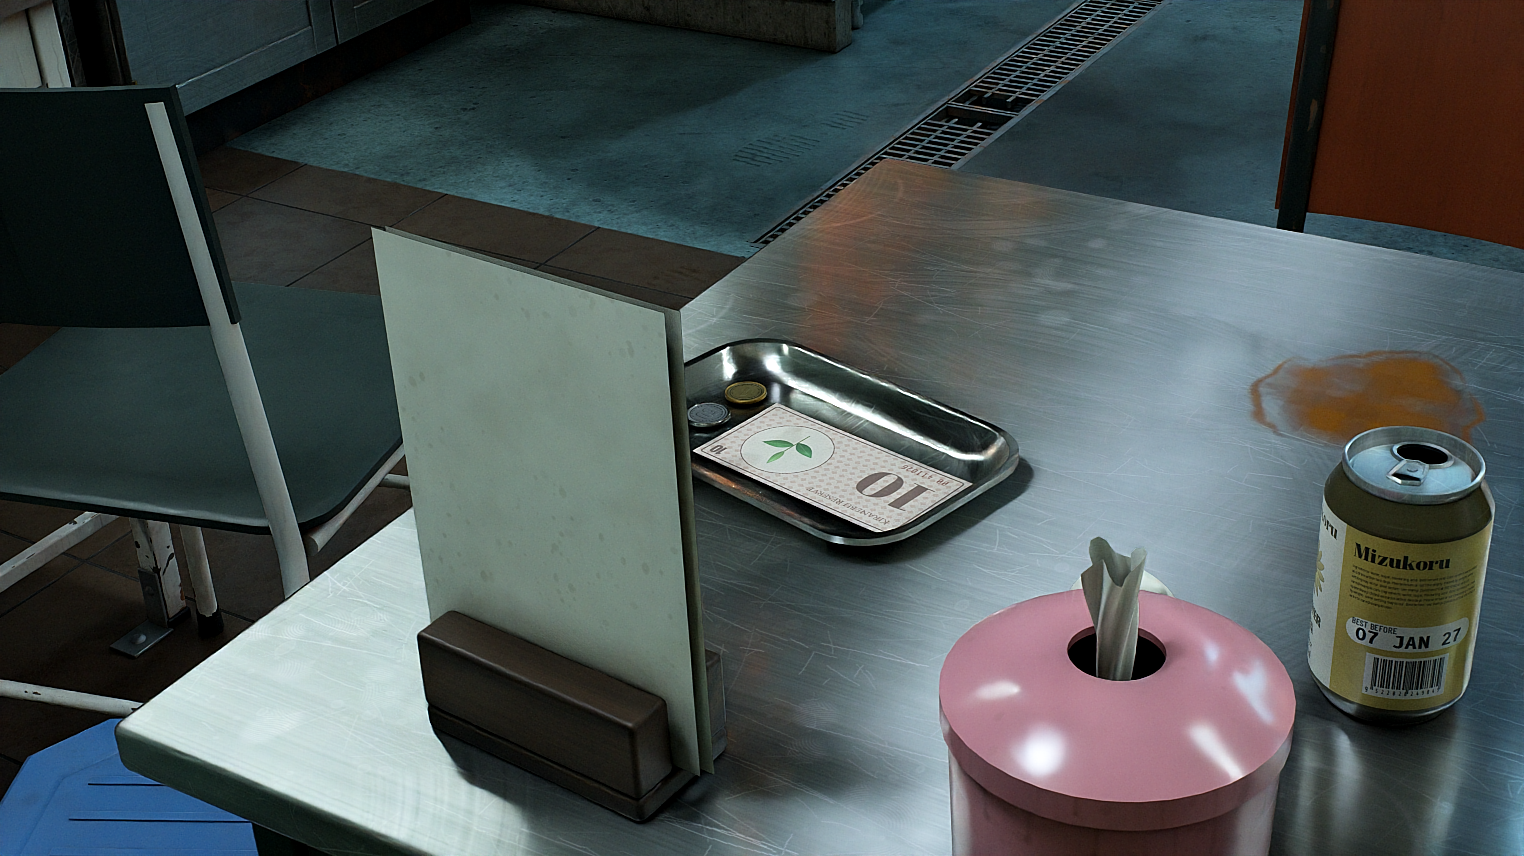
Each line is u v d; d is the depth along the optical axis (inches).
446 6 157.89
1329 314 47.23
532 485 32.66
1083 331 47.10
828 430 43.45
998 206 53.35
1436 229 60.89
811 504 41.12
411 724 35.63
